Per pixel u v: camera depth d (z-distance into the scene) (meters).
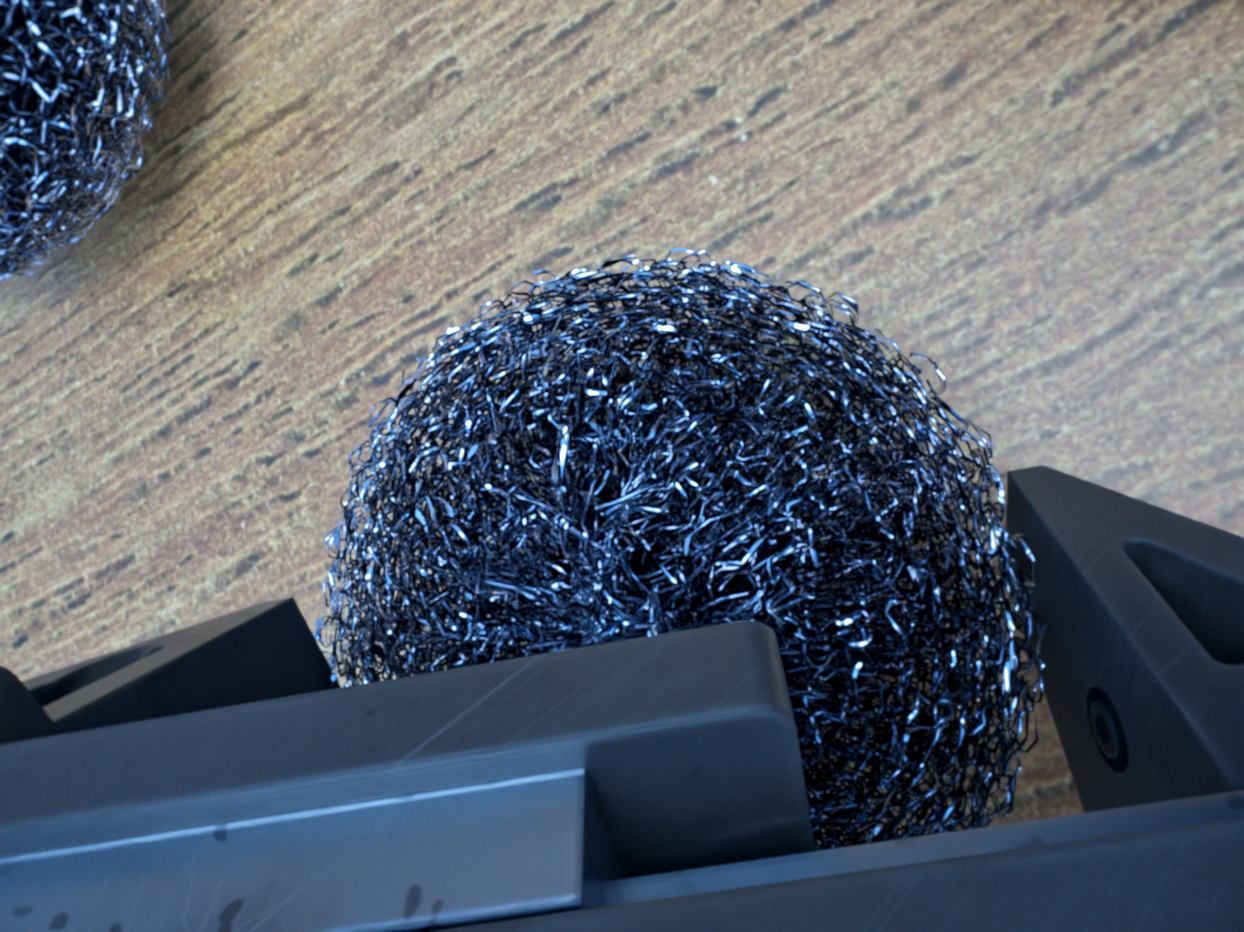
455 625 0.105
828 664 0.094
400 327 0.158
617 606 0.100
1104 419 0.115
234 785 0.053
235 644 0.099
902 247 0.125
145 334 0.183
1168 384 0.112
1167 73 0.113
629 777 0.052
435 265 0.156
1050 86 0.119
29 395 0.196
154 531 0.180
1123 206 0.115
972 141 0.122
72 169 0.167
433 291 0.156
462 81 0.155
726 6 0.136
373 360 0.160
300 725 0.056
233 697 0.096
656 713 0.051
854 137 0.128
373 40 0.163
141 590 0.181
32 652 0.193
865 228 0.127
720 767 0.052
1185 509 0.111
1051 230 0.118
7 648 0.196
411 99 0.159
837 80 0.130
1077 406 0.116
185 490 0.177
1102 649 0.087
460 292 0.153
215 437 0.174
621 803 0.054
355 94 0.164
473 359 0.120
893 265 0.126
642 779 0.052
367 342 0.161
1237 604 0.085
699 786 0.053
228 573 0.172
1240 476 0.109
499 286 0.150
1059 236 0.117
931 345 0.123
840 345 0.100
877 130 0.127
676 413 0.100
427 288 0.156
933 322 0.123
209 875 0.051
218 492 0.173
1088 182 0.116
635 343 0.116
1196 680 0.075
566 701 0.053
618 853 0.056
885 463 0.096
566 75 0.147
